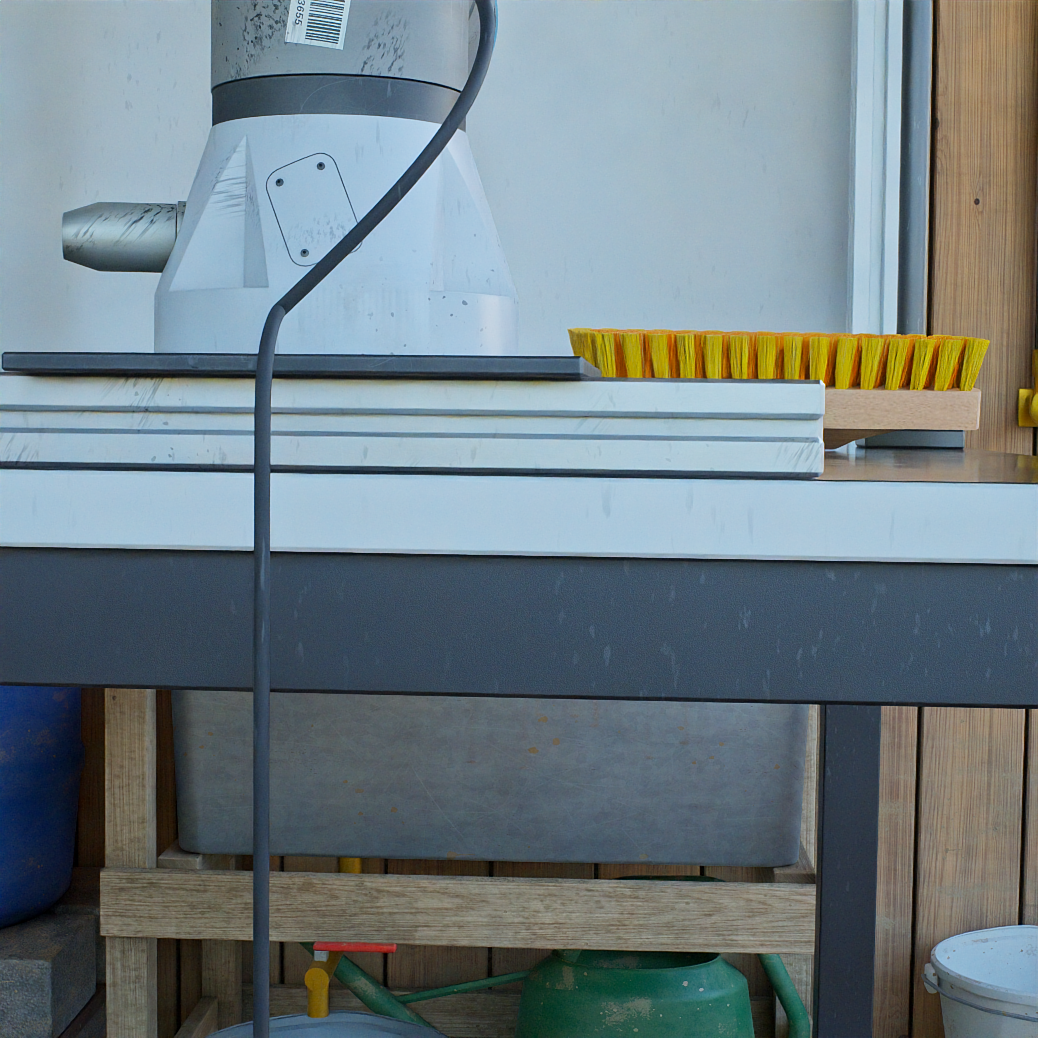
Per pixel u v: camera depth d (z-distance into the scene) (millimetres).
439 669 593
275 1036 2086
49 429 601
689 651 587
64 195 1625
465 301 623
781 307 1594
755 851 2024
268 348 528
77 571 600
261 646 528
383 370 577
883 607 582
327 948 1927
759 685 586
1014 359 2459
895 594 581
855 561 582
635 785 2023
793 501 572
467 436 591
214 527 586
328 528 583
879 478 589
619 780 2023
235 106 633
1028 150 2442
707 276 1606
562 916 1955
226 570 596
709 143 1600
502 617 591
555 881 1960
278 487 583
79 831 2556
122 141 1619
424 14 629
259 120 625
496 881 1958
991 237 2451
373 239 610
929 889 2505
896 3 1516
